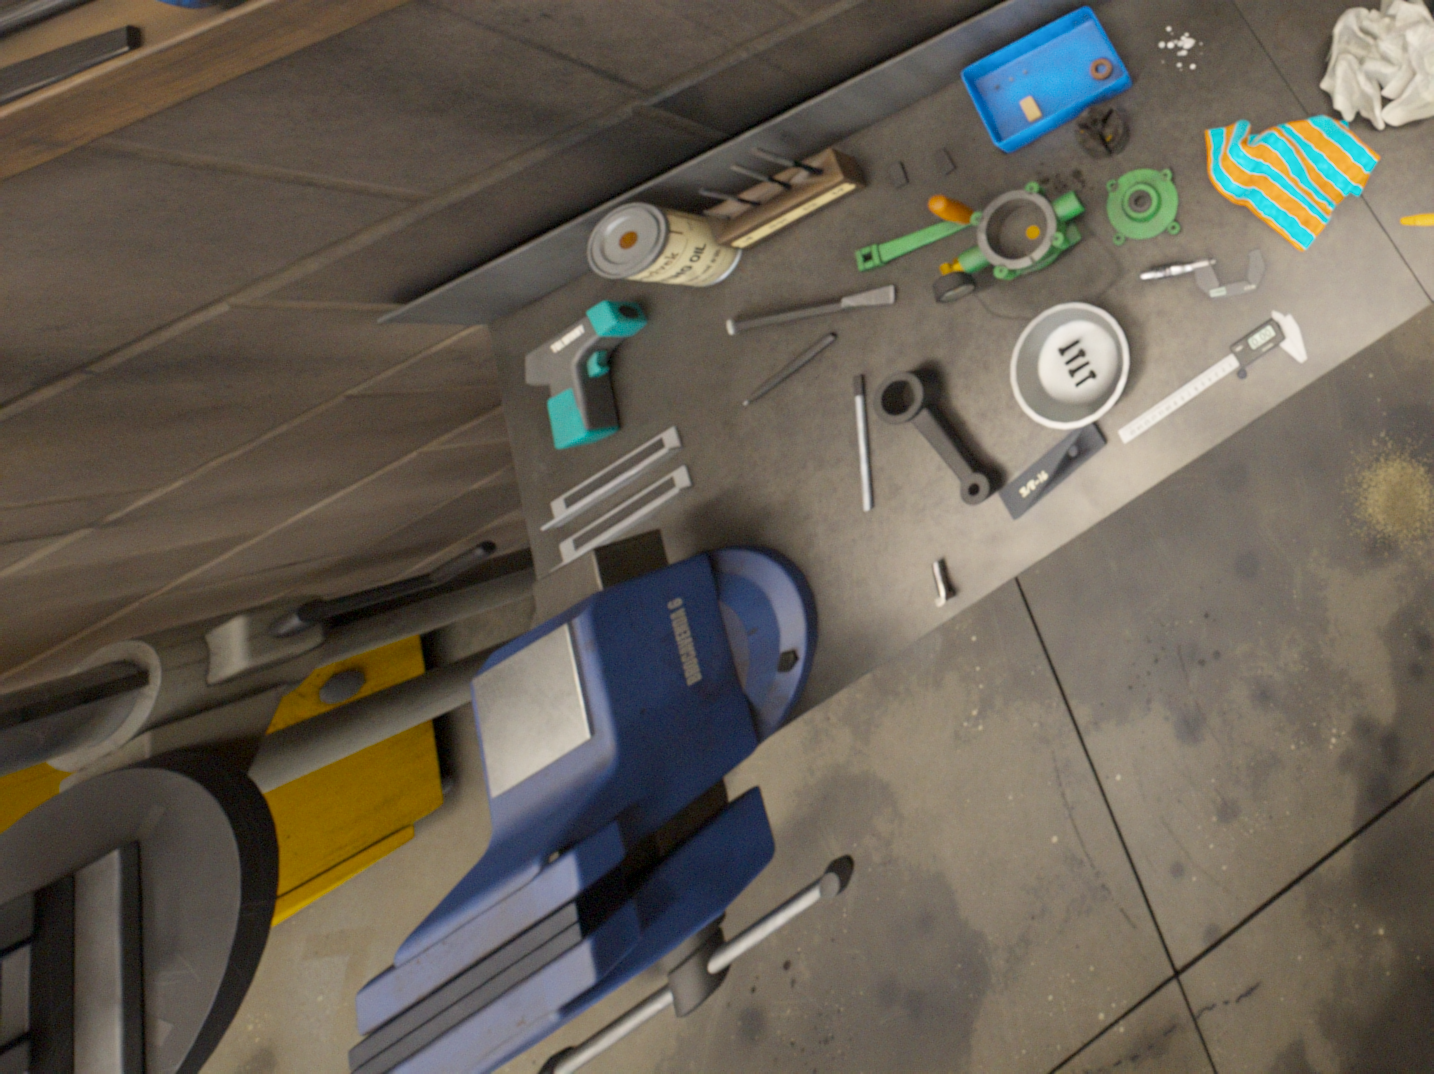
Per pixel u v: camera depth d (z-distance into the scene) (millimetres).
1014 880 1250
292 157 476
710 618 571
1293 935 1218
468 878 420
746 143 688
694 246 672
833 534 641
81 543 692
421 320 652
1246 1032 1177
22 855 516
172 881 510
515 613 1406
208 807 524
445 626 1400
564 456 668
